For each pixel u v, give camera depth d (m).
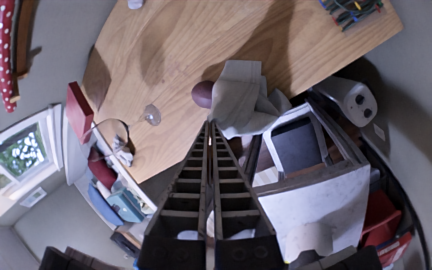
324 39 0.210
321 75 0.242
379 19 0.124
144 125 0.472
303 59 0.245
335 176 0.274
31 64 0.229
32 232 0.757
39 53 0.233
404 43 0.119
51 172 0.933
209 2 0.257
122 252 1.688
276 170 1.203
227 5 0.249
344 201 0.279
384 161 0.507
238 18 0.255
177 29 0.308
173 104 0.397
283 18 0.224
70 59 0.385
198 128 0.399
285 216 0.366
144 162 0.556
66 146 0.736
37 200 0.959
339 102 0.424
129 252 1.509
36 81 0.297
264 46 0.264
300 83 0.266
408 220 0.211
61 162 1.003
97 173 1.169
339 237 0.325
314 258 0.246
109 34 0.380
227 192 0.072
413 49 0.095
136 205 1.164
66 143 0.709
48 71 0.325
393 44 0.166
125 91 0.447
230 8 0.250
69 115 0.446
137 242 1.533
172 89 0.380
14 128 0.285
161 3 0.288
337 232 0.321
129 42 0.367
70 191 1.568
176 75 0.359
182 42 0.318
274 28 0.240
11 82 0.148
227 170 0.078
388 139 0.414
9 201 0.377
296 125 0.809
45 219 1.041
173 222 0.053
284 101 0.272
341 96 0.404
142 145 0.518
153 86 0.398
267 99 0.292
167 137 0.453
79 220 1.470
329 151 0.970
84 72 0.516
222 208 0.063
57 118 0.565
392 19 0.101
